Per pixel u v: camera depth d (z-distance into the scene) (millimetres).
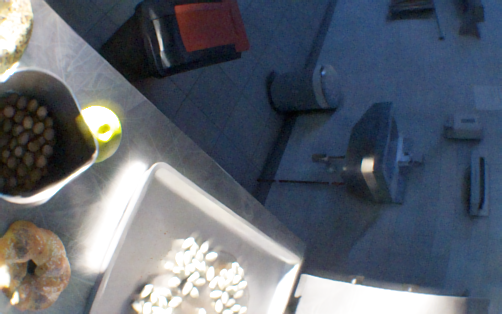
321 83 1768
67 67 271
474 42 1519
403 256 1225
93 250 304
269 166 2018
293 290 657
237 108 1811
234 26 1042
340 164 1708
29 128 225
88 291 296
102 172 313
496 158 1126
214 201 400
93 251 304
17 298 207
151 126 360
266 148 2036
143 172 354
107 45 1060
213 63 1050
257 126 1958
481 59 1428
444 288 1021
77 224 291
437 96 1538
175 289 388
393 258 1249
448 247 1108
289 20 2243
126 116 333
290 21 2254
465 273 989
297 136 2026
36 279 229
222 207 411
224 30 1003
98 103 305
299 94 1890
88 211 301
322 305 599
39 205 257
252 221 511
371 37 2166
